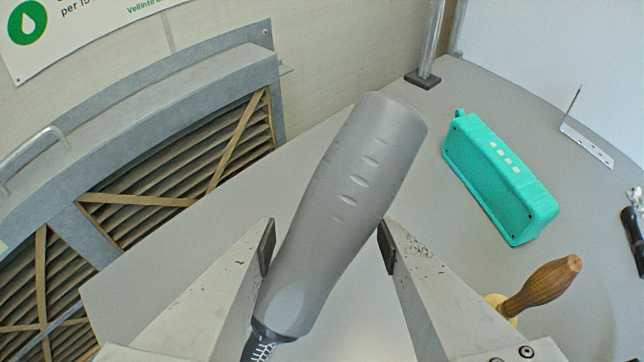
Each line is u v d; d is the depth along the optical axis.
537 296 0.156
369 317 0.272
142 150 0.364
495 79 0.601
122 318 0.257
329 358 0.246
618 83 0.393
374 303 0.282
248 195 0.371
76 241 0.339
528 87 0.575
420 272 0.093
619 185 0.387
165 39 0.373
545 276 0.150
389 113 0.112
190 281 0.293
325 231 0.116
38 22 0.211
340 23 0.622
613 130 0.451
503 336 0.060
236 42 0.468
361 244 0.124
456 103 0.518
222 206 0.360
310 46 0.603
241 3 0.427
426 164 0.409
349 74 0.762
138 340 0.060
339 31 0.636
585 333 0.235
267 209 0.357
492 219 0.341
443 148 0.409
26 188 0.259
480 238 0.328
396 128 0.112
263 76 0.455
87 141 0.313
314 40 0.600
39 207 0.270
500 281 0.290
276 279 0.123
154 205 0.453
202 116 0.413
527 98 0.556
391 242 0.118
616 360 0.202
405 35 0.843
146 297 0.276
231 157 0.528
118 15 0.295
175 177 0.460
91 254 0.371
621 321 0.233
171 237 0.328
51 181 0.272
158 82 0.401
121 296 0.274
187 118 0.395
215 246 0.322
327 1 0.554
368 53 0.766
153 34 0.353
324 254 0.118
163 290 0.284
